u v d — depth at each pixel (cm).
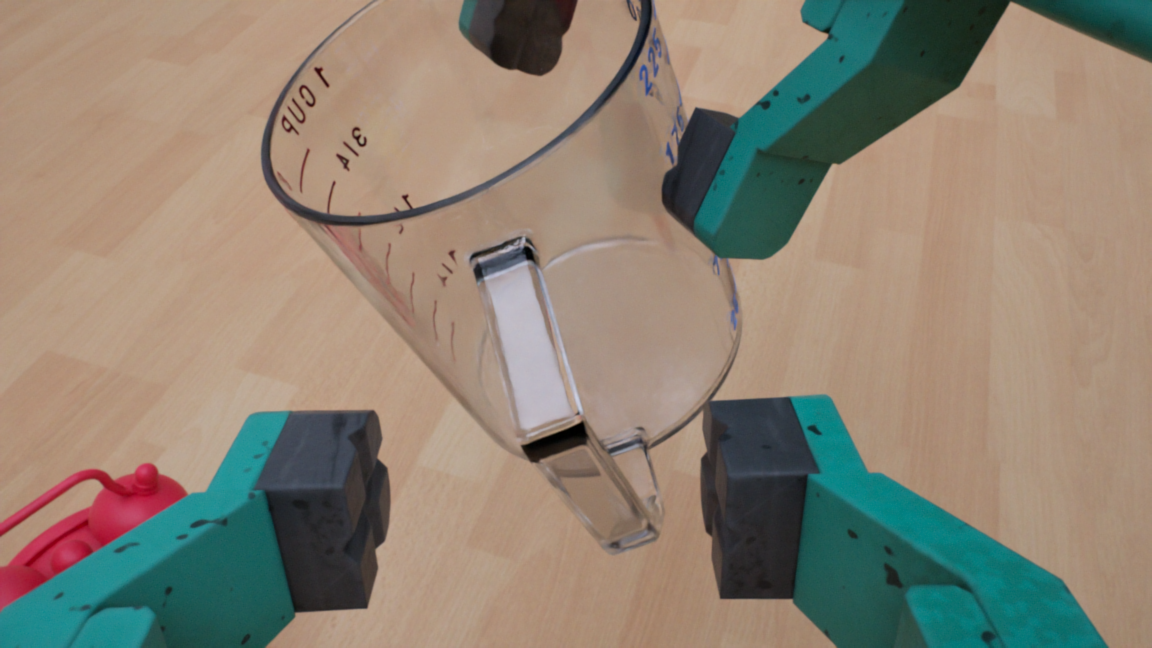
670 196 13.7
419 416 32.7
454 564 28.5
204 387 33.7
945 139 44.7
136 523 21.8
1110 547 28.9
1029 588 7.4
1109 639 26.8
